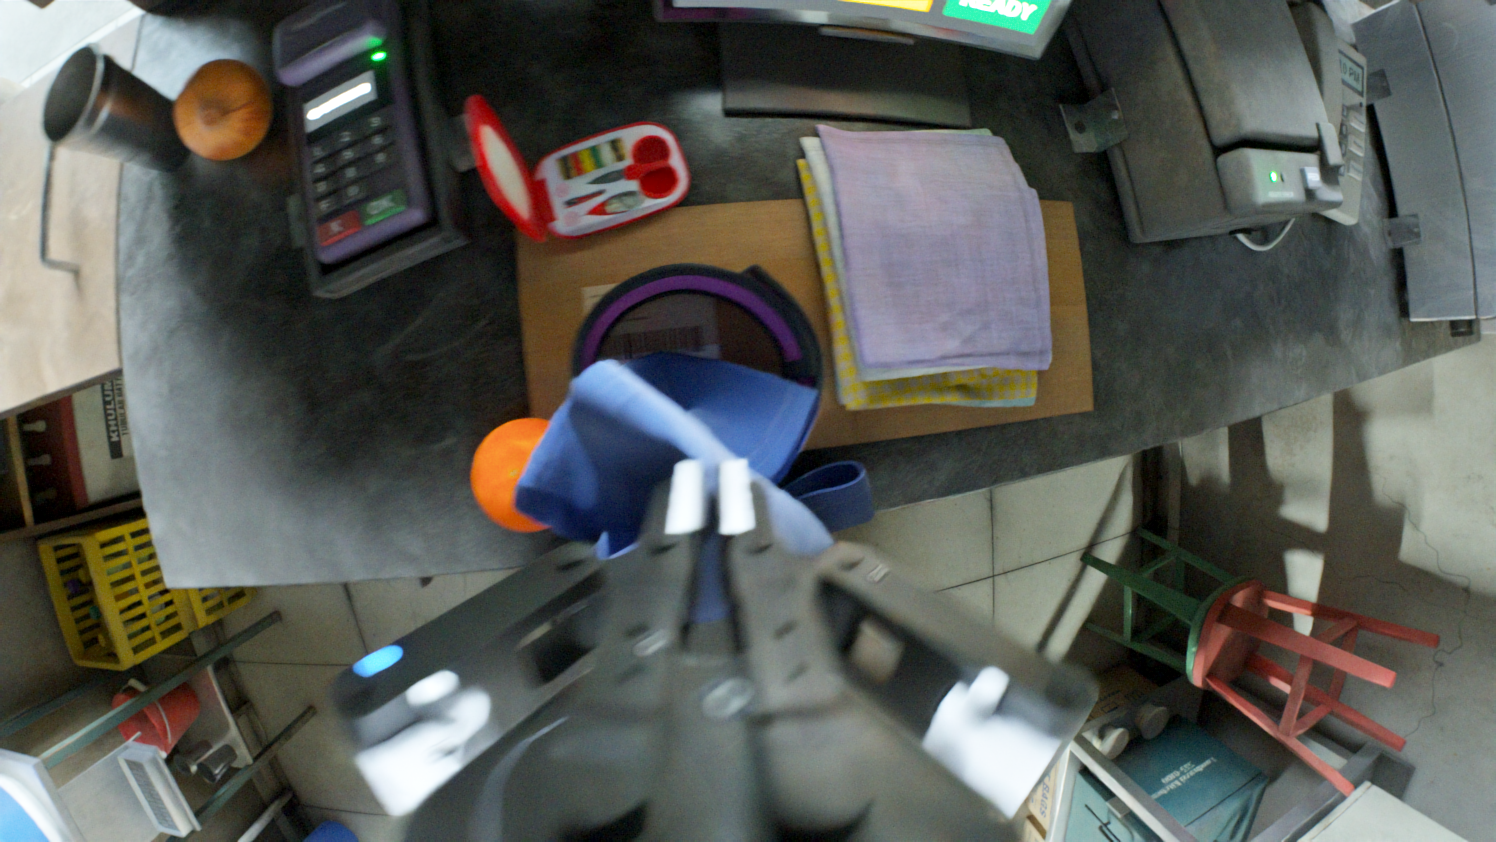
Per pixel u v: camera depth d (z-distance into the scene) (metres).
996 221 0.292
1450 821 0.371
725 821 0.053
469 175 0.285
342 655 1.190
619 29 0.285
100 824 0.442
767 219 0.298
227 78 0.212
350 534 0.293
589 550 0.104
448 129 0.270
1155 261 0.327
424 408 0.293
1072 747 1.053
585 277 0.292
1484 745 0.352
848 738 0.056
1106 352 0.328
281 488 0.286
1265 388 0.348
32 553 0.612
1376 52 0.308
